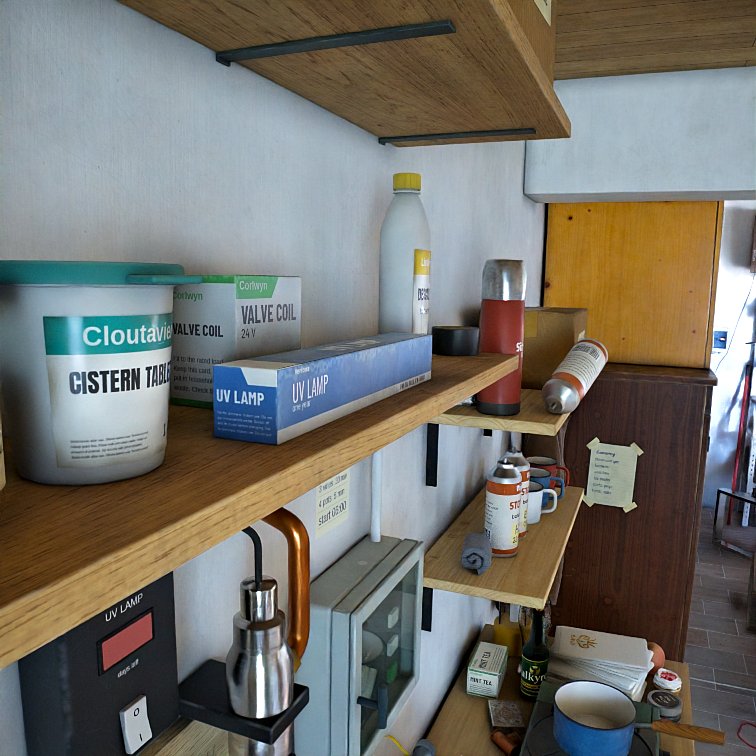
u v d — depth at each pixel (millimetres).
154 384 355
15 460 348
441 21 531
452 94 744
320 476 422
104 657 474
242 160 673
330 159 850
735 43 1587
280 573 813
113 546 265
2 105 421
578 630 1690
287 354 513
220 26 550
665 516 2179
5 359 331
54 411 327
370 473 1058
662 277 2303
